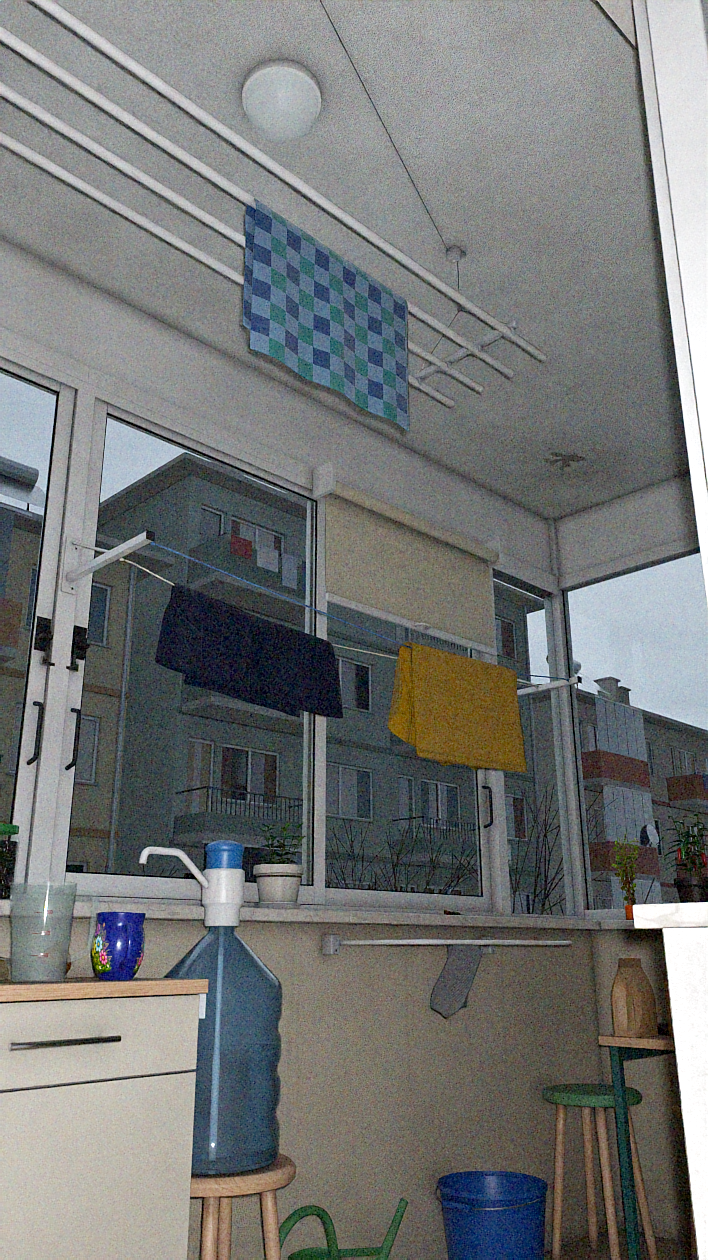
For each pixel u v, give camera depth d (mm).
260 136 2191
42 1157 1564
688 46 1224
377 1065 2625
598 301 2748
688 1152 982
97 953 1816
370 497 3146
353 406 3265
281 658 2527
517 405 3265
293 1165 1948
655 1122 3170
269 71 2006
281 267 1917
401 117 2144
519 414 3319
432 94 2088
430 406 3268
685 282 1147
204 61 2010
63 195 2360
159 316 2803
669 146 1210
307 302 1962
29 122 2156
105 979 1813
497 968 3070
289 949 2504
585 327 2861
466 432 3432
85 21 1926
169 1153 1719
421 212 2415
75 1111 1618
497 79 2054
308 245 1999
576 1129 3162
